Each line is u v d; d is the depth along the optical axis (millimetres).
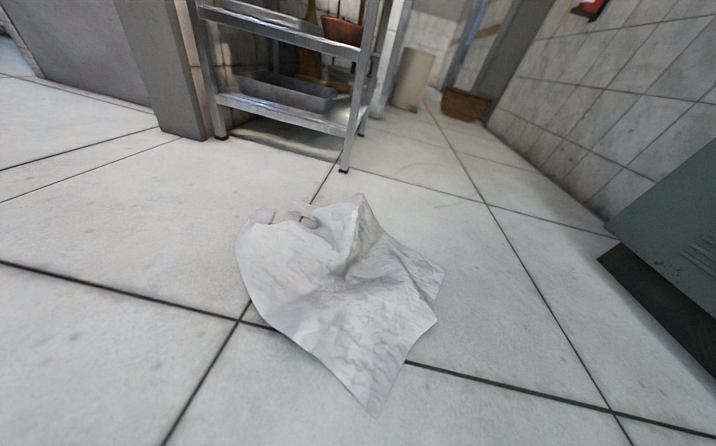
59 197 406
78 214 387
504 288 480
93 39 681
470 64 3165
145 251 361
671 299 494
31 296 279
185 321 295
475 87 2833
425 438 256
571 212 922
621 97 998
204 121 683
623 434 306
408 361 319
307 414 250
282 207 527
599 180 998
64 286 296
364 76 555
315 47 535
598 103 1099
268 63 941
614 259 618
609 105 1042
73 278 306
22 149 483
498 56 2524
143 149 586
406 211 637
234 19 524
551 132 1350
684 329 465
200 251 384
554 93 1409
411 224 591
